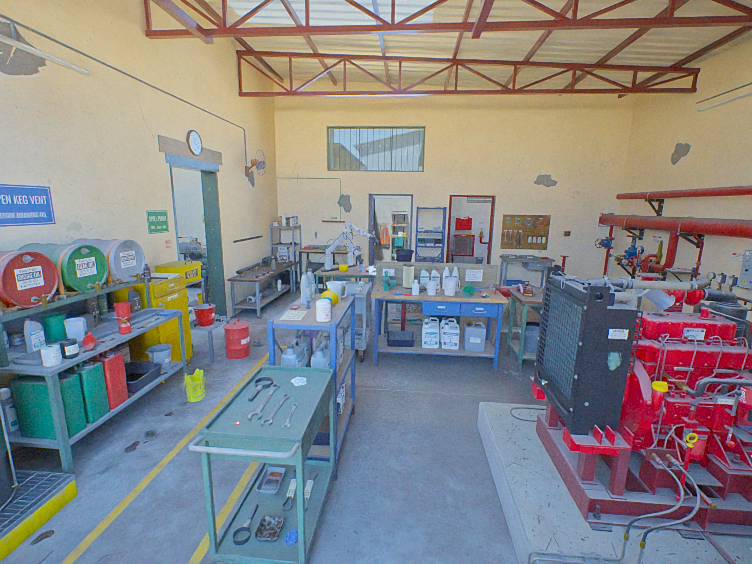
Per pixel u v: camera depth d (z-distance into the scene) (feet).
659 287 6.958
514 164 24.547
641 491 6.617
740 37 15.334
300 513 5.452
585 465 6.525
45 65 9.572
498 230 25.493
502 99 23.826
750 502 6.190
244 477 8.327
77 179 10.605
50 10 9.656
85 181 10.867
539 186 24.682
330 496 7.831
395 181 25.453
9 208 8.828
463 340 15.300
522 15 14.798
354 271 19.993
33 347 8.227
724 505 6.125
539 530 6.224
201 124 16.690
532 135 24.094
